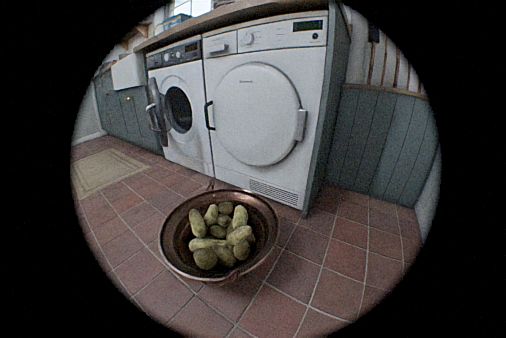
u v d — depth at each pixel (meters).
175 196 0.921
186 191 0.969
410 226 0.688
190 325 0.373
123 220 0.729
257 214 0.653
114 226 0.684
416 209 0.775
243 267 0.433
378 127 0.781
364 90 0.754
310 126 0.626
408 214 0.767
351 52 0.860
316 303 0.437
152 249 0.597
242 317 0.407
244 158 0.817
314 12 0.460
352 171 0.937
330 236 0.677
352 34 0.814
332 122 0.790
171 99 1.119
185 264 0.438
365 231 0.688
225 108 0.753
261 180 0.872
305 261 0.572
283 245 0.638
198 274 0.405
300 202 0.789
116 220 0.720
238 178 0.964
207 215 0.600
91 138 2.075
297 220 0.764
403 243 0.605
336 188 1.011
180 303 0.429
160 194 0.933
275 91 0.603
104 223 0.692
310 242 0.649
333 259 0.573
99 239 0.601
